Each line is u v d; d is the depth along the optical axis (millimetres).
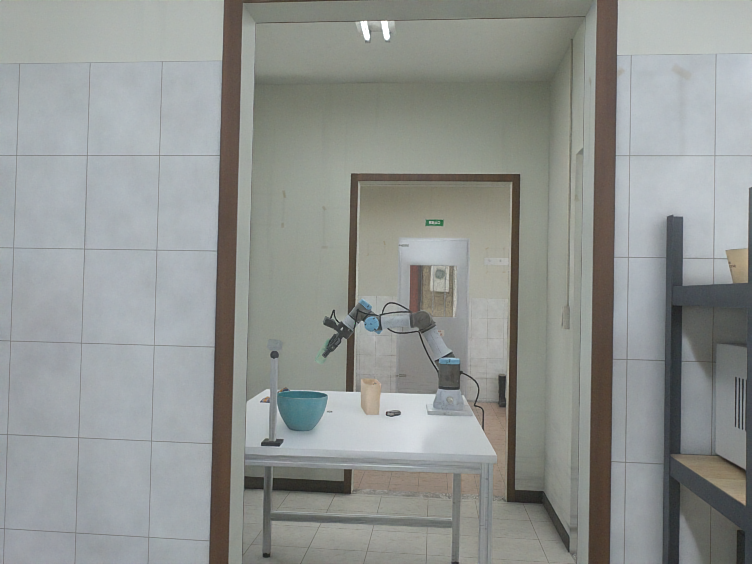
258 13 1762
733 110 1578
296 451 2013
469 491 4356
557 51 3682
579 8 1690
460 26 3372
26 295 1743
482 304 8145
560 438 3626
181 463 1692
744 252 1399
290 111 4344
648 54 1600
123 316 1716
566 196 3593
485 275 8150
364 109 4296
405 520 3151
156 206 1714
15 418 1739
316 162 4320
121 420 1710
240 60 1693
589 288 1630
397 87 4278
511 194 4221
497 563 3178
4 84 1762
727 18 1584
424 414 2643
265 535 3196
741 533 1483
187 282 1701
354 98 4305
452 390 2676
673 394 1563
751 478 1134
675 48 1594
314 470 4276
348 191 4295
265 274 4337
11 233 1751
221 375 1679
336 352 4279
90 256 1728
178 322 1701
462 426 2412
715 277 1574
